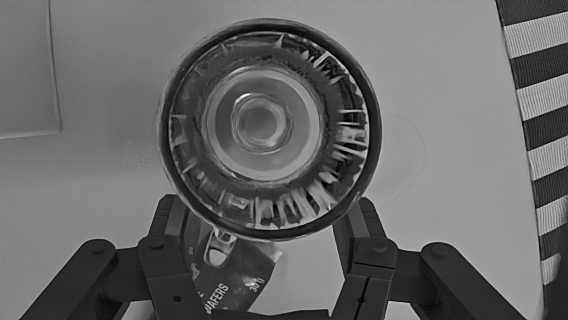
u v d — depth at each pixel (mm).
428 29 310
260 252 249
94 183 250
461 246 278
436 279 114
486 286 107
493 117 303
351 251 136
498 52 315
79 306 87
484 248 280
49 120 234
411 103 296
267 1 296
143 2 283
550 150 301
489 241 281
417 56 304
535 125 304
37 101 223
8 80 191
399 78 299
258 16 293
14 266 221
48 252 230
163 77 274
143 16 281
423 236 276
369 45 301
